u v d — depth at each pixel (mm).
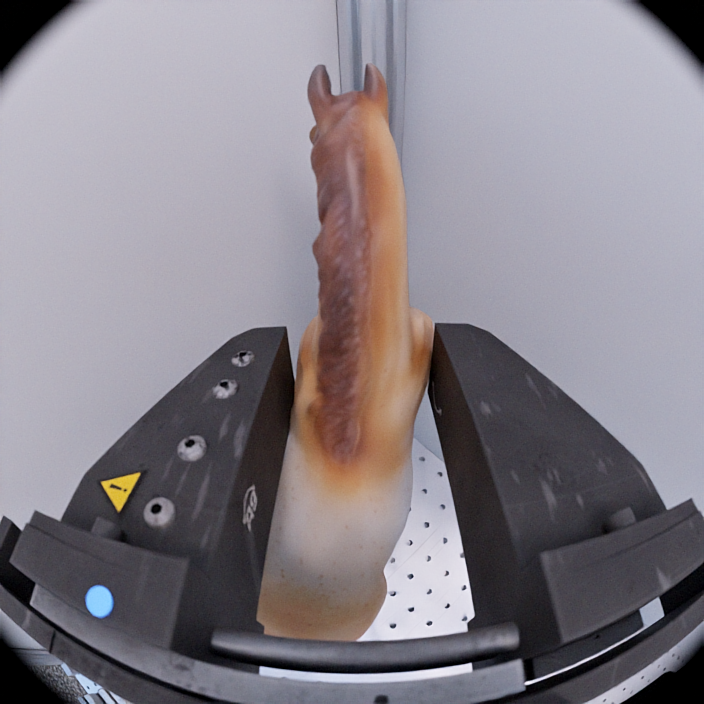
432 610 258
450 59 88
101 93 53
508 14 58
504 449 55
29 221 59
